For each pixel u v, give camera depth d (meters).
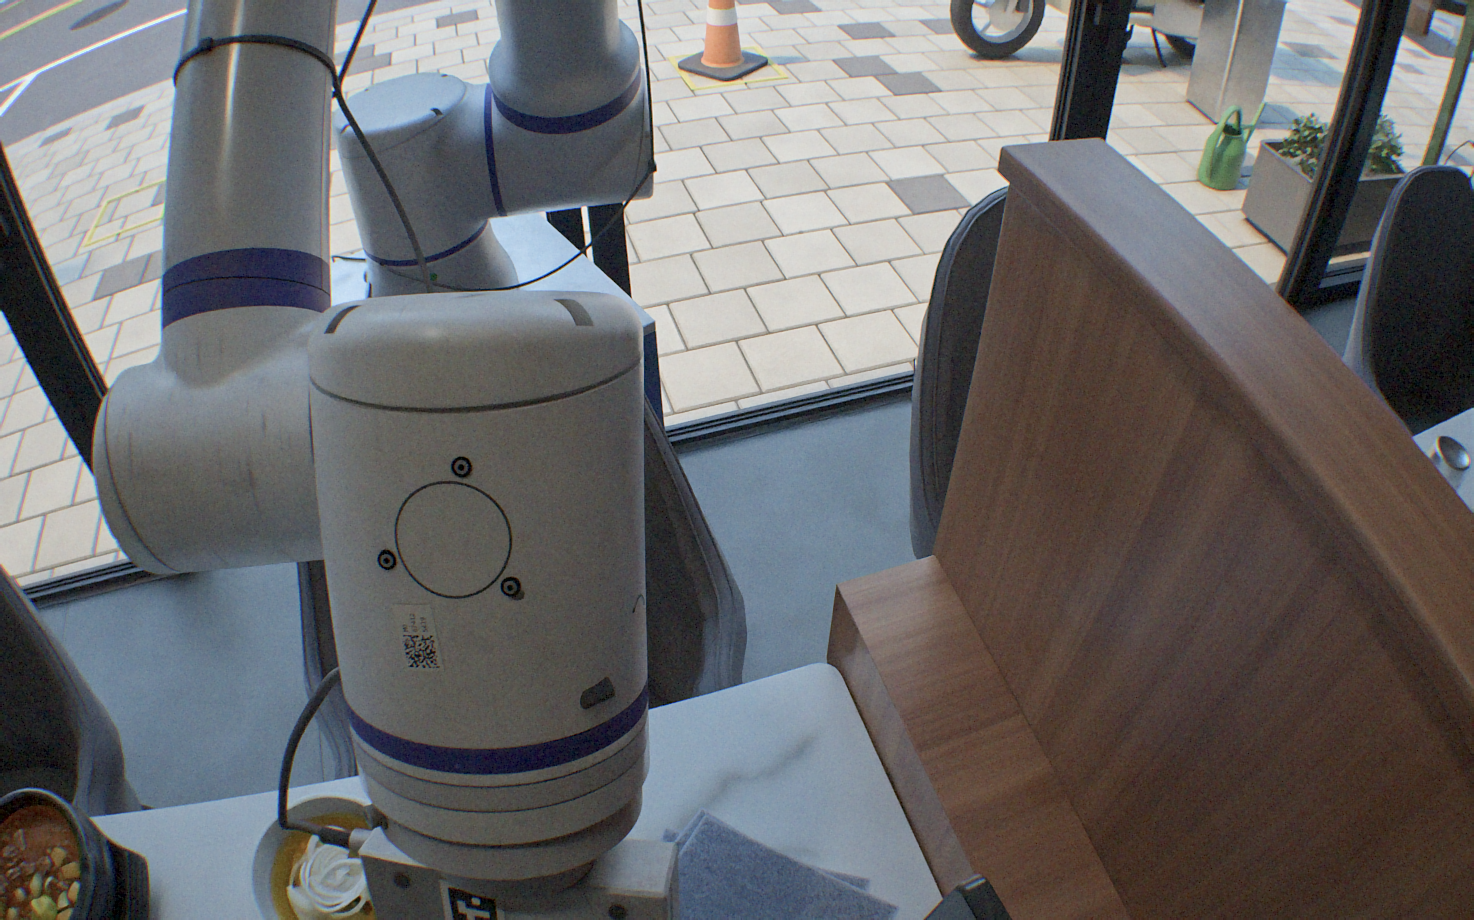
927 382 0.974
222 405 0.328
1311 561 0.309
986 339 0.543
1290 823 0.334
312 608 0.867
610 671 0.254
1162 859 0.446
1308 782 0.321
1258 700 0.353
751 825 0.626
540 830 0.245
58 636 1.526
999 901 0.323
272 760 1.385
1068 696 0.532
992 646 0.630
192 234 0.335
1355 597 0.286
